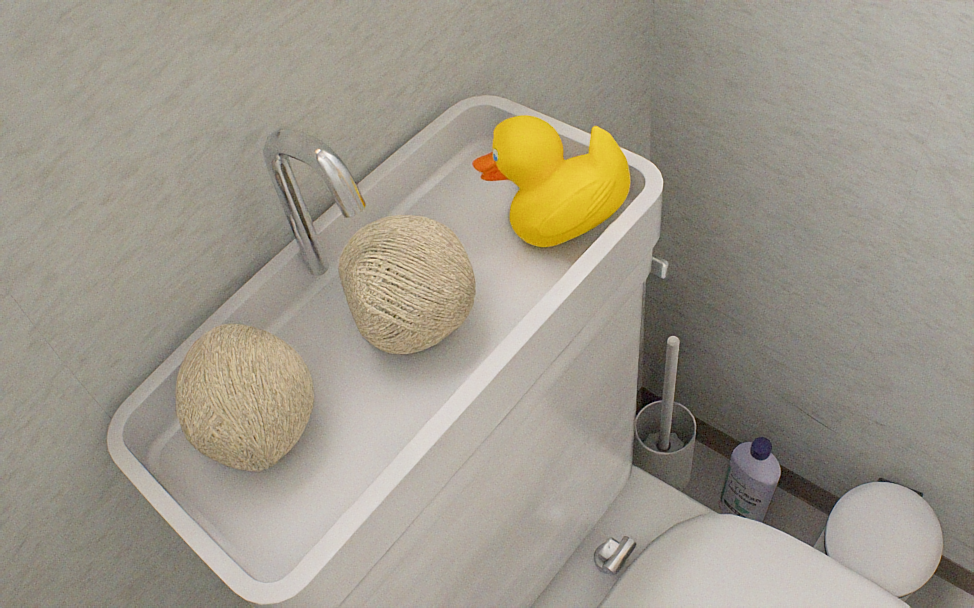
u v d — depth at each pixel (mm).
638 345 683
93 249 400
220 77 426
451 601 596
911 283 850
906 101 701
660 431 1237
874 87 713
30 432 405
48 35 317
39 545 439
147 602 557
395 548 464
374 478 465
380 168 570
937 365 907
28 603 443
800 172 847
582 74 763
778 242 943
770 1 719
